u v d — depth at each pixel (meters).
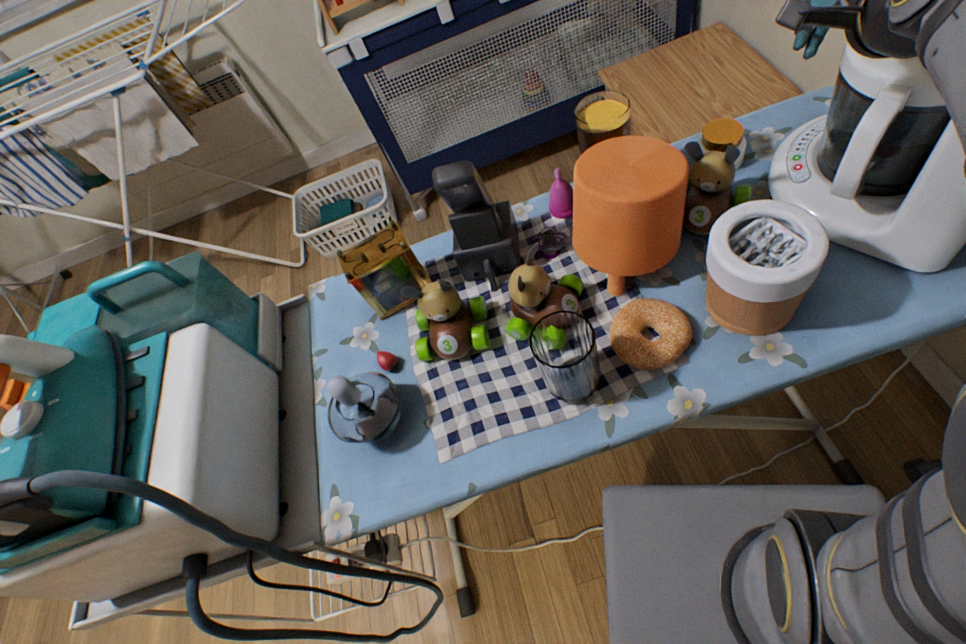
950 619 0.207
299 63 2.139
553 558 1.309
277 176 2.514
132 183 2.272
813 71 1.312
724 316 0.549
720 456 1.334
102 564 0.505
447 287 0.590
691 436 1.380
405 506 0.556
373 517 0.559
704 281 0.605
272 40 2.045
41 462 0.451
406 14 1.472
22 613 1.628
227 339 0.628
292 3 1.962
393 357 0.644
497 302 0.668
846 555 0.292
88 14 1.830
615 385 0.564
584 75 1.783
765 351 0.542
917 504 0.231
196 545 0.527
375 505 0.564
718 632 0.494
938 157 0.450
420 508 0.555
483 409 0.591
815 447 1.287
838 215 0.569
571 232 0.698
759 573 0.436
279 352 0.737
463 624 1.283
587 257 0.600
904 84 0.455
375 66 1.577
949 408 1.255
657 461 1.369
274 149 2.314
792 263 0.466
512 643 1.234
